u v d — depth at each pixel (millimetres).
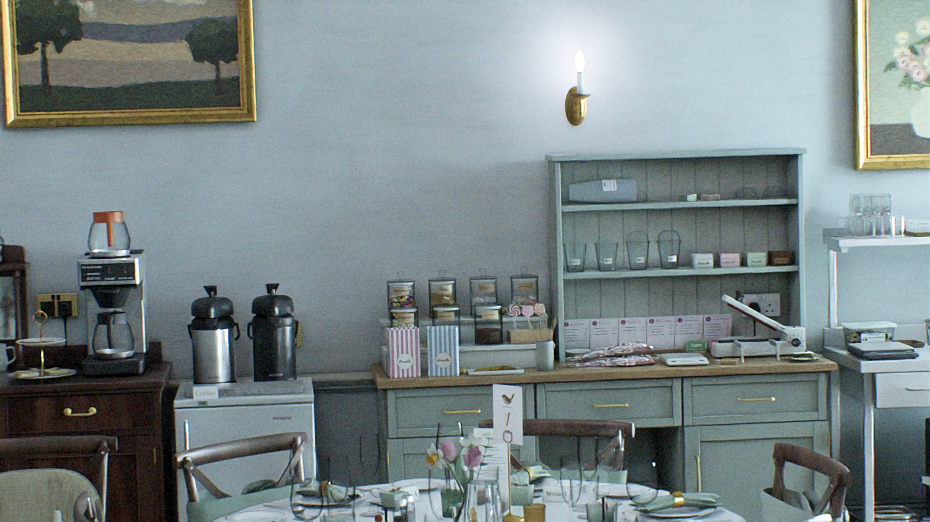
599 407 6937
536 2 7357
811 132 7492
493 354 7102
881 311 7569
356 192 7347
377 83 7324
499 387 5046
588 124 7410
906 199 7546
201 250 7309
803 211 7286
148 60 7216
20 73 7176
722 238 7438
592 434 5813
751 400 6986
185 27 7219
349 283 7370
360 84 7319
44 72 7184
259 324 7029
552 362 7017
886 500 7622
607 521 4952
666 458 7285
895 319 7577
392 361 6929
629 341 7401
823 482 7075
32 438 5782
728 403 7028
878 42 7465
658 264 7422
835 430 7492
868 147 7485
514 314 7137
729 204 7267
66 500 5699
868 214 7325
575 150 7412
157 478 6811
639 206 7236
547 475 5545
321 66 7300
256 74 7280
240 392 6854
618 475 5725
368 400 7409
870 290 7559
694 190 7414
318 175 7329
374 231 7364
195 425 6792
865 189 7528
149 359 7254
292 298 7354
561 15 7370
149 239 7288
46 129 7224
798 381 7046
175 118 7222
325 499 5366
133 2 7195
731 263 7315
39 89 7187
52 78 7188
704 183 7416
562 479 5760
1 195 7226
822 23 7465
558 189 7193
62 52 7185
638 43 7405
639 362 7074
